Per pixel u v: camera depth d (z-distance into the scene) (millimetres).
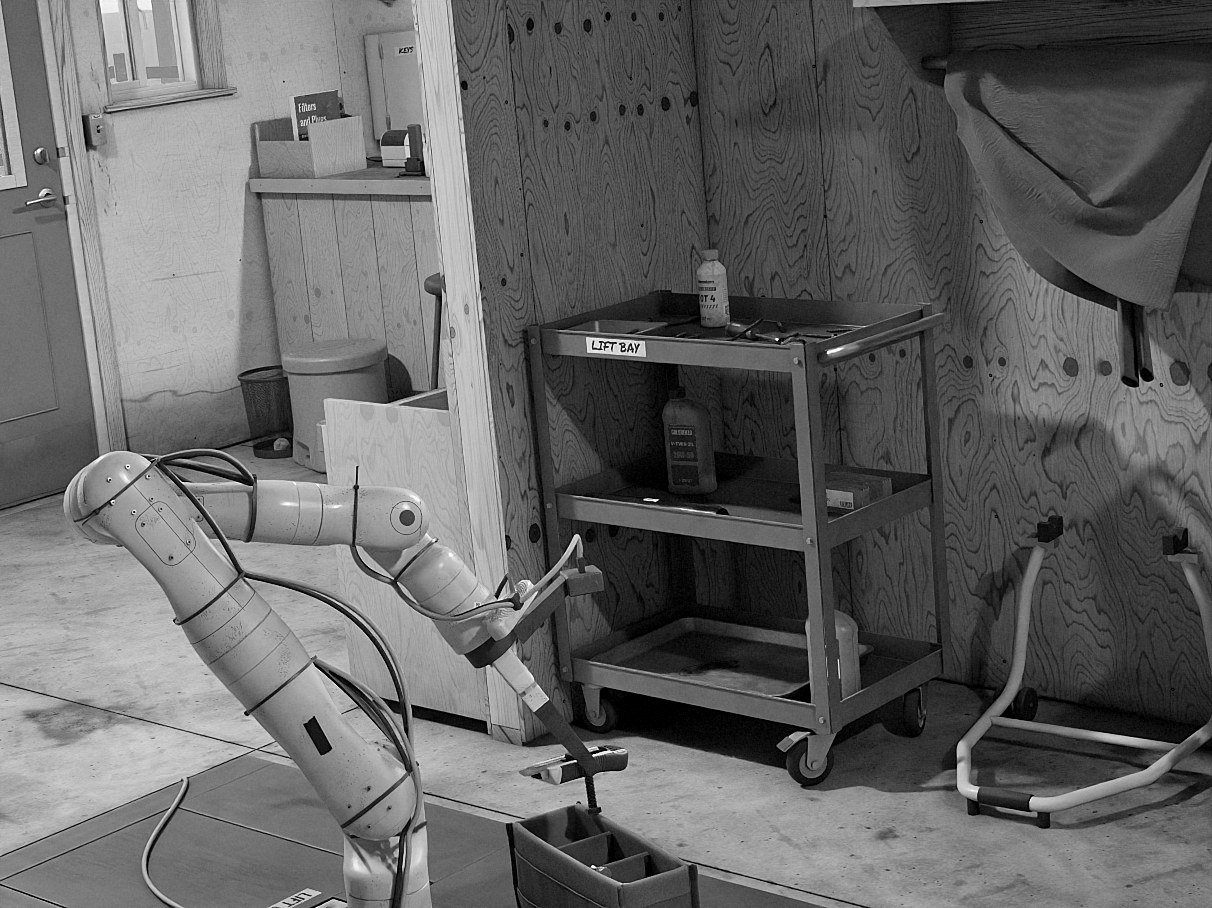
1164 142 4383
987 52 4634
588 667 5031
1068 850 4277
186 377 8189
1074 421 4850
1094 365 4788
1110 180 4511
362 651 5360
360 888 2513
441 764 5004
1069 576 4945
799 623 5172
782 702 4684
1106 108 4476
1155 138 4398
